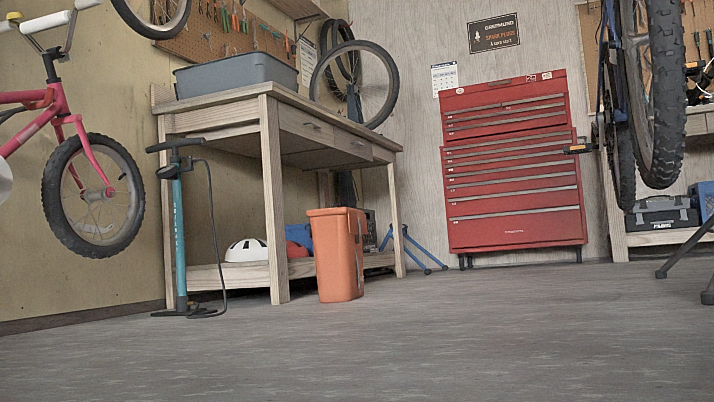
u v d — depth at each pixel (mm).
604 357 808
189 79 2505
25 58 1960
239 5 3281
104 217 2219
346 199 4403
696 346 829
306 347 1118
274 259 2291
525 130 4082
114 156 1852
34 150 1958
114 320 2095
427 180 4696
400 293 2371
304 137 2649
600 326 1089
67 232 1642
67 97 2112
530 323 1206
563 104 3871
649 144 1364
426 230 4676
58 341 1538
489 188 4012
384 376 801
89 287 2116
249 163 3254
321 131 2828
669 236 3475
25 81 1951
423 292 2327
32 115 1964
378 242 4826
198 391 793
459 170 4099
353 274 2226
